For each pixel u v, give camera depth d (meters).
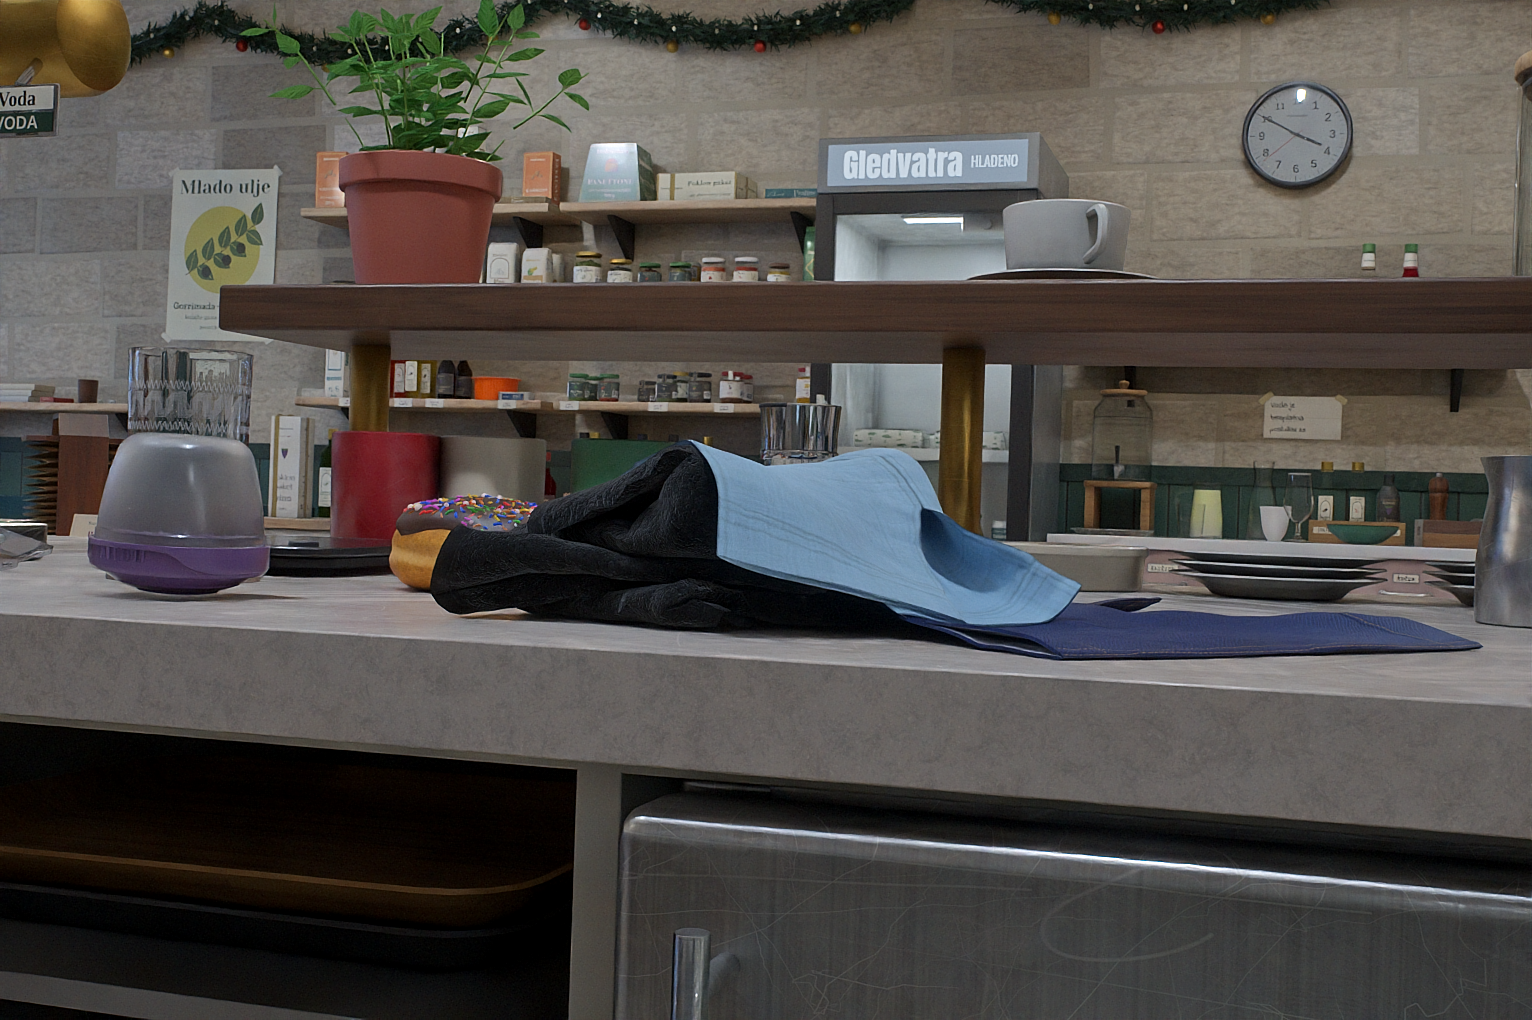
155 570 0.757
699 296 1.185
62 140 6.116
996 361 1.344
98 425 3.366
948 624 0.659
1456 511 4.748
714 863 0.579
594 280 5.299
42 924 0.790
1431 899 0.515
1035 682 0.551
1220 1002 0.531
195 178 5.946
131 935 0.776
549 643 0.606
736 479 0.674
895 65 5.233
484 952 0.727
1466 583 1.121
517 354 1.430
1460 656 0.689
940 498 1.251
